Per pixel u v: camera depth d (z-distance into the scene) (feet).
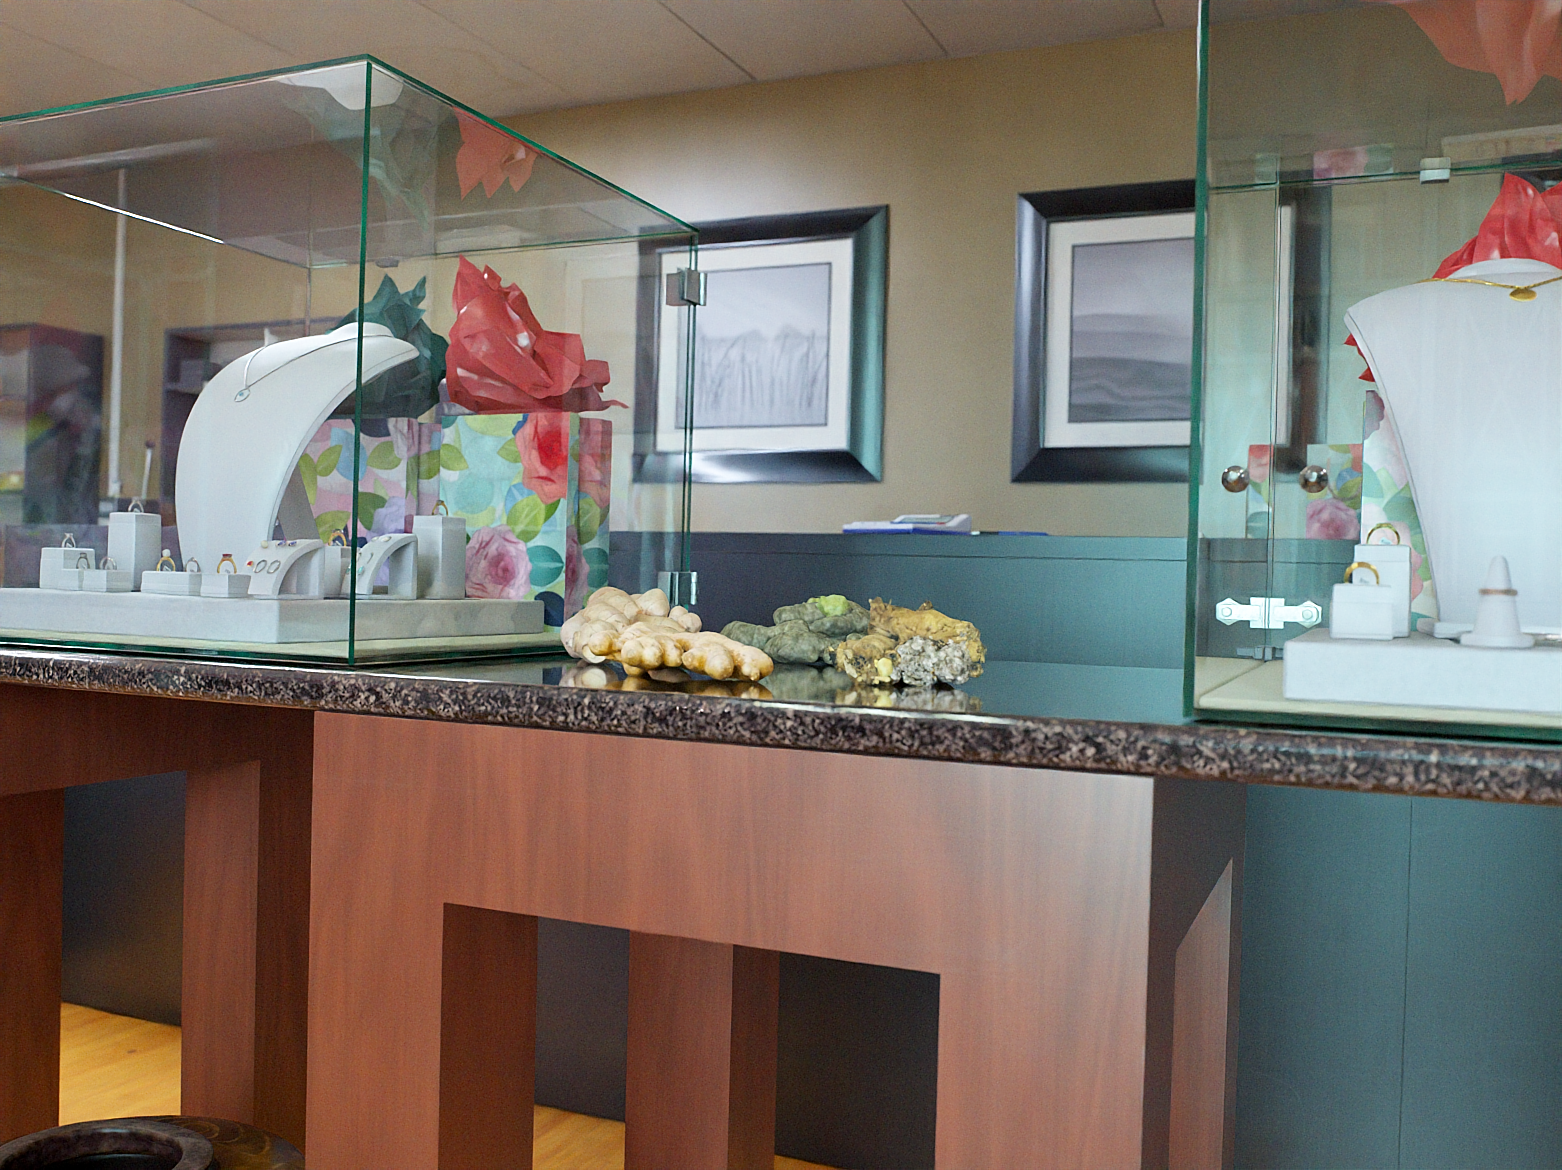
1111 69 12.247
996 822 2.652
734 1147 4.647
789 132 13.488
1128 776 2.554
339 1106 3.282
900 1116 7.529
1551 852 6.291
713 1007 4.625
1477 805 6.417
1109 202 12.157
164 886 9.721
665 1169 4.691
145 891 9.795
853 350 13.045
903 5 11.734
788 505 13.450
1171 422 11.916
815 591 7.762
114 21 12.421
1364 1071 6.597
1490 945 6.387
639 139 14.158
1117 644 7.092
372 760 3.251
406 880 3.208
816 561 7.762
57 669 3.670
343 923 3.281
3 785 4.401
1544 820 6.304
